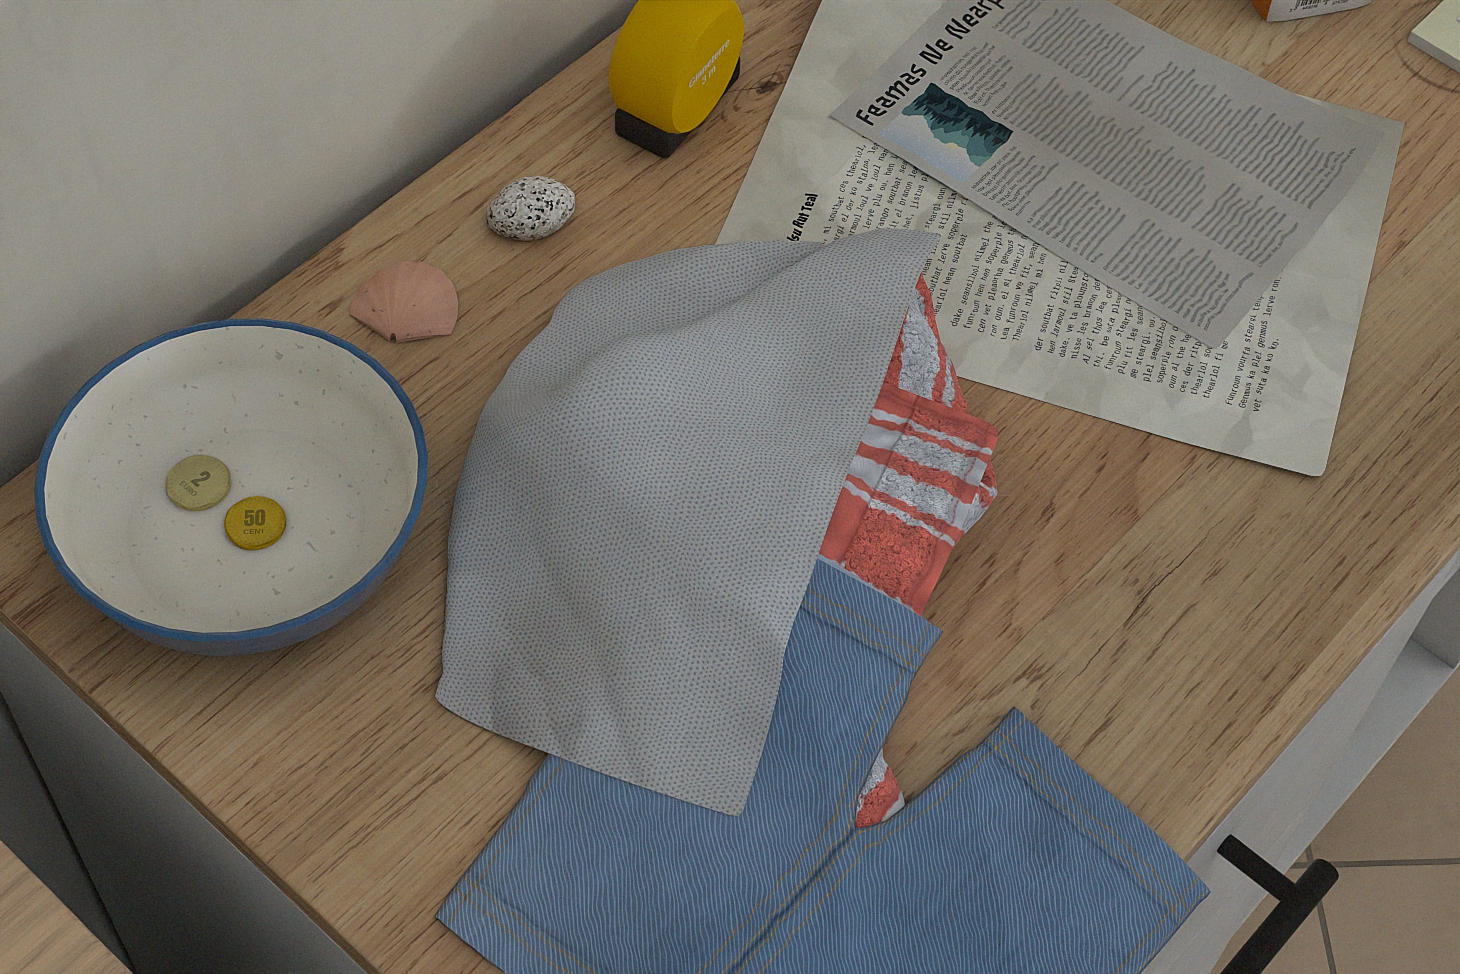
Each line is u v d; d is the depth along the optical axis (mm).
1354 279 1001
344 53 939
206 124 897
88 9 807
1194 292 994
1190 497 936
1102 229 1011
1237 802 873
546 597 877
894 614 851
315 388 923
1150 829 846
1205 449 949
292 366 921
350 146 983
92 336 923
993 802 848
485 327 969
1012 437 949
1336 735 1036
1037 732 864
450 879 829
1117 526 926
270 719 862
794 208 1012
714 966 799
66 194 858
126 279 918
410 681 874
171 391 917
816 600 851
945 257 1000
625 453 866
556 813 837
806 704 842
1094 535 923
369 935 816
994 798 849
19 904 817
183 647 842
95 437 897
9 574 893
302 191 975
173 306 954
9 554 898
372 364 900
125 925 1199
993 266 999
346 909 821
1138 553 919
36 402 921
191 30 856
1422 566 922
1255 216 1019
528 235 988
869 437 899
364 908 822
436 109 1017
